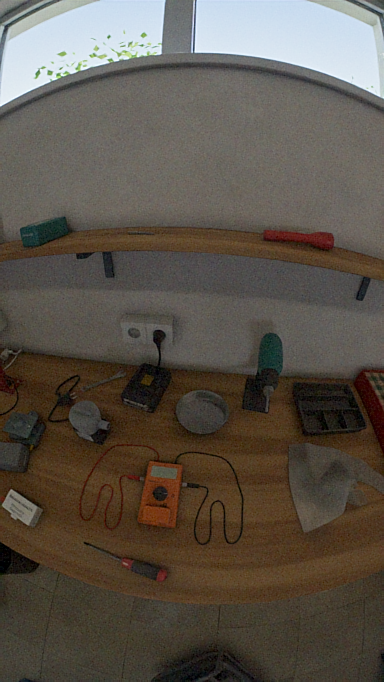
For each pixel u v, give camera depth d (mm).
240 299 625
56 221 445
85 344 787
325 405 673
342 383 707
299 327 660
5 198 460
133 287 632
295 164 389
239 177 429
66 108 317
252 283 592
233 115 336
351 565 273
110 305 675
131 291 640
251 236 459
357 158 340
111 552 341
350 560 284
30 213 497
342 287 560
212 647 420
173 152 405
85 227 527
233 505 447
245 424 633
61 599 561
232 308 645
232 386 750
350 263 375
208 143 386
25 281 639
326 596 577
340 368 747
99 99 312
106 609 577
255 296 614
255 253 389
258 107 315
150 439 589
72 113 329
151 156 412
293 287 583
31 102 284
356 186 386
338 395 669
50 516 381
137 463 529
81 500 431
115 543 360
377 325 616
